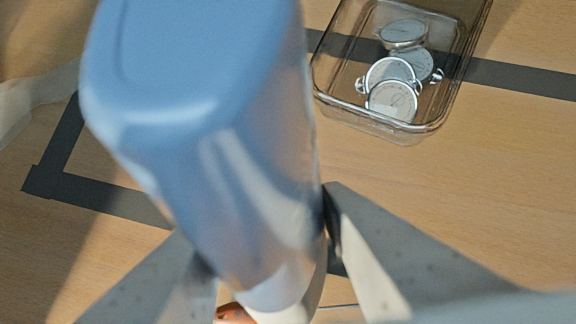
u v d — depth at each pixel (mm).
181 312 77
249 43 51
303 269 105
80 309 424
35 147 493
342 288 400
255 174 60
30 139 497
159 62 51
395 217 97
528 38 462
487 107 442
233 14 54
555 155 417
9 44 549
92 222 453
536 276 384
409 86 421
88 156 480
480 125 437
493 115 438
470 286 60
